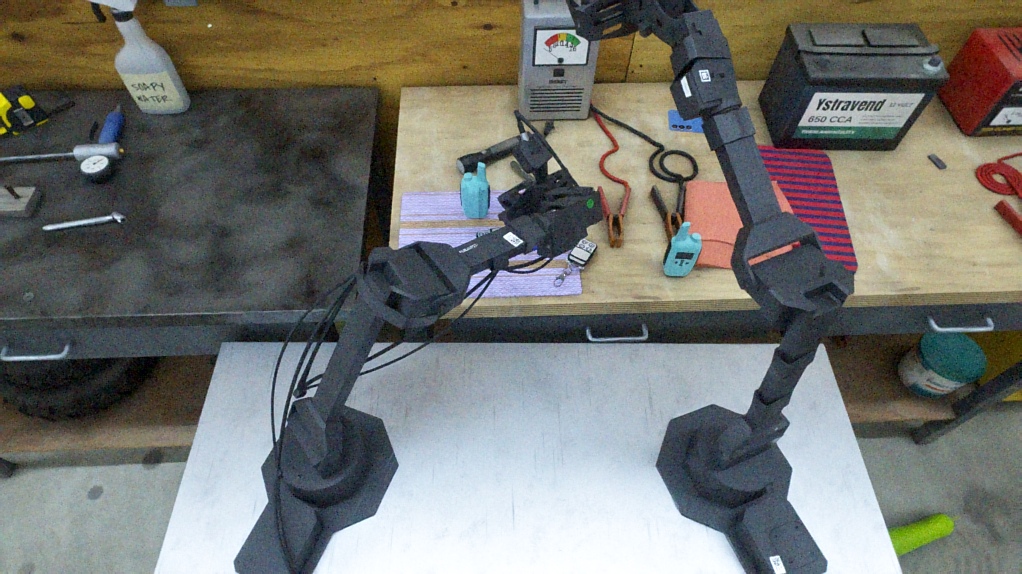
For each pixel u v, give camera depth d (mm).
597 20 763
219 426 1035
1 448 1622
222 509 959
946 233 1175
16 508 1733
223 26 1280
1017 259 1142
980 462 1836
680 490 974
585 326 1181
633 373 1098
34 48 1307
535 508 965
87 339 1149
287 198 1208
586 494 978
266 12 1259
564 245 888
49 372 1522
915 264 1133
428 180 1239
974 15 1333
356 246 1143
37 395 1583
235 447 1015
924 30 1357
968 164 1279
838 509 970
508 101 1378
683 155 1284
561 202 897
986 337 1911
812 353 729
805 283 668
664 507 968
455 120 1340
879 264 1132
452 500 970
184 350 1198
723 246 1119
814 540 892
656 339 1238
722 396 1075
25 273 1100
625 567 918
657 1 714
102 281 1093
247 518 952
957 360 1640
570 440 1027
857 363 1788
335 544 932
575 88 1271
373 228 1828
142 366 1691
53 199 1199
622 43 1350
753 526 901
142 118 1331
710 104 685
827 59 1140
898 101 1192
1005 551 1698
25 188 1184
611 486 985
